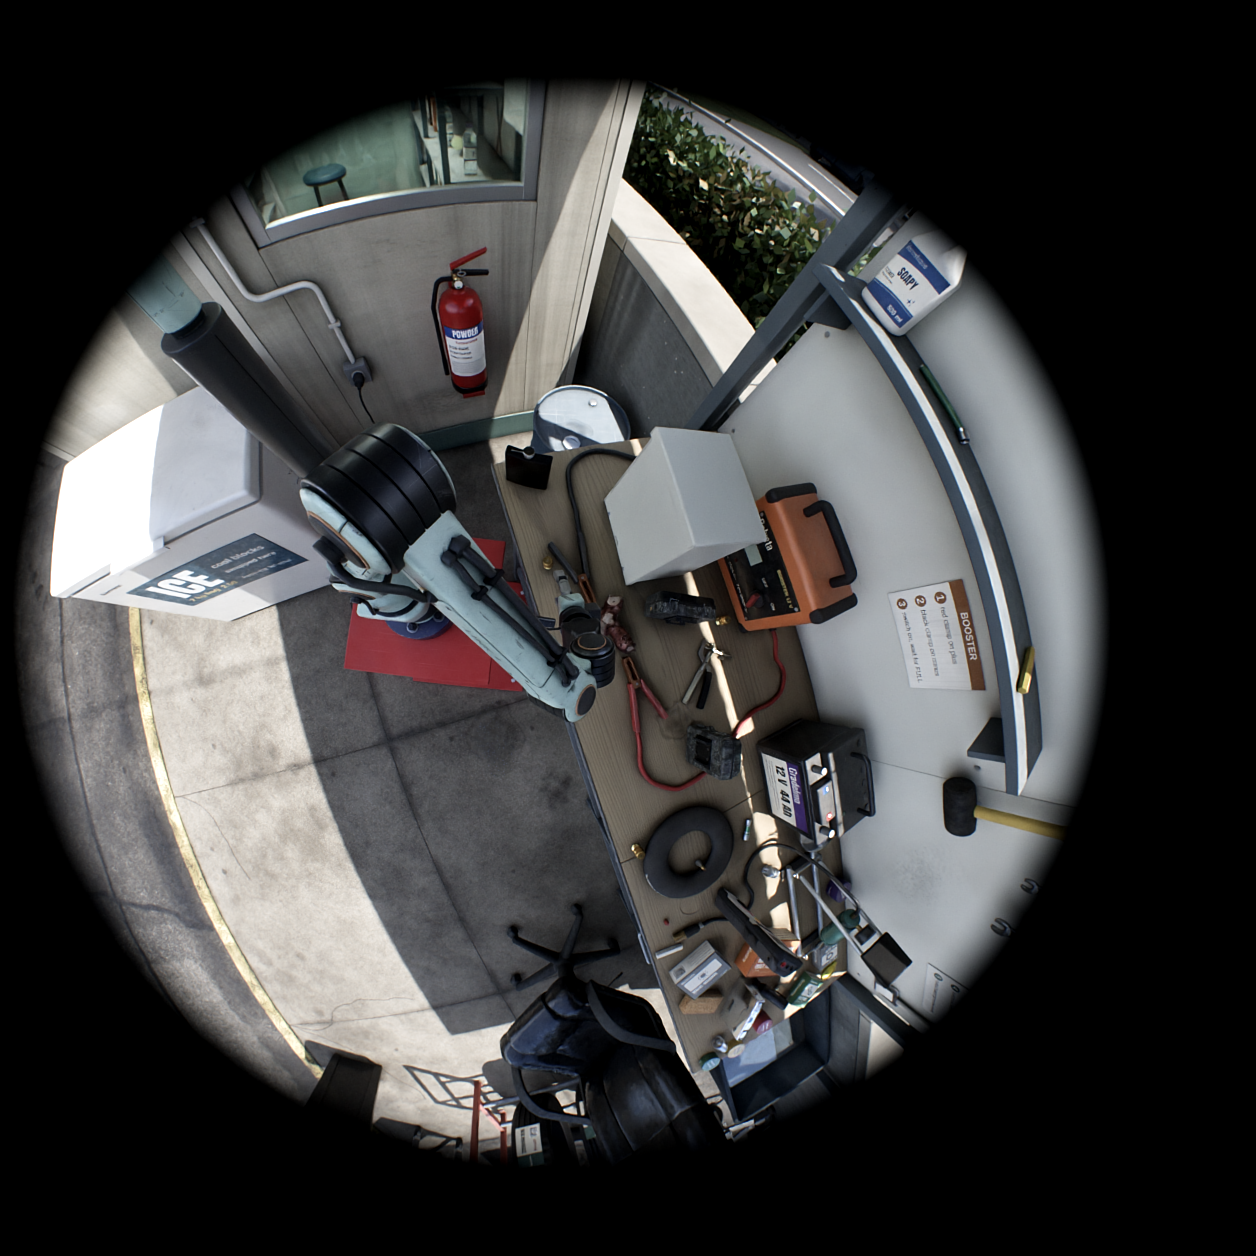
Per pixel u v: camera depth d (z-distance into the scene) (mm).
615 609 622
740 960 584
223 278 448
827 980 626
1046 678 238
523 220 618
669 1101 557
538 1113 617
